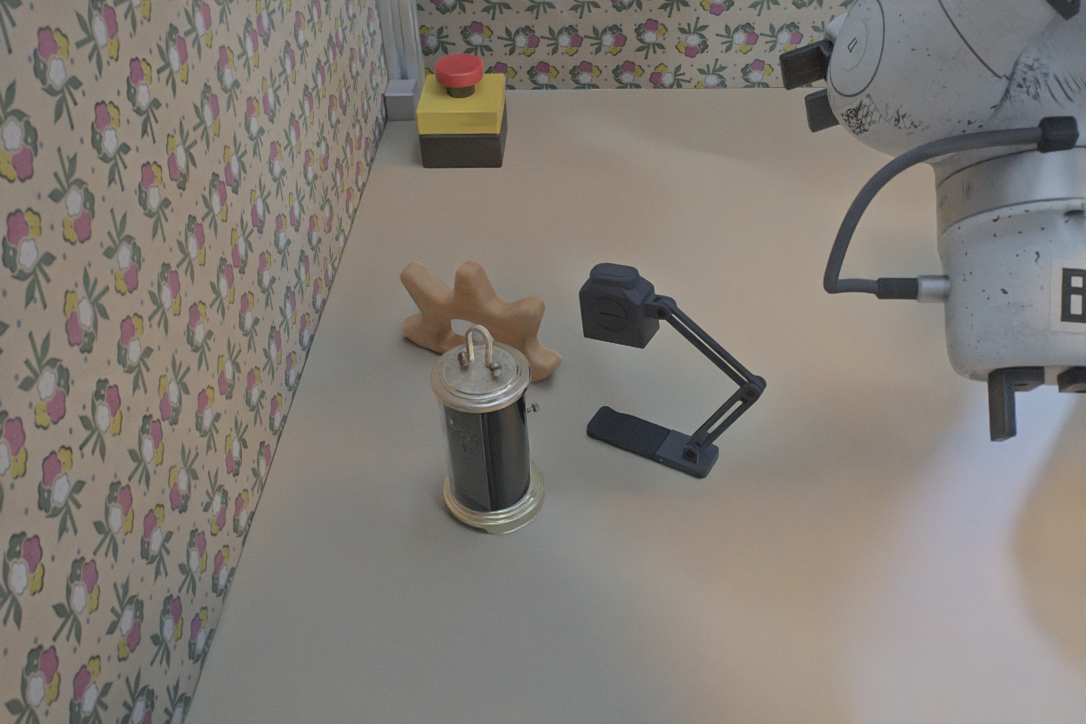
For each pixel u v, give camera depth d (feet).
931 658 1.676
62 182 1.267
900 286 1.320
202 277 1.706
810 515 1.908
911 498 1.929
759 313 2.355
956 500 1.922
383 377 2.239
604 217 2.672
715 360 1.821
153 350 1.524
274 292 2.075
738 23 3.045
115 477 1.409
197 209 1.683
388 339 2.335
